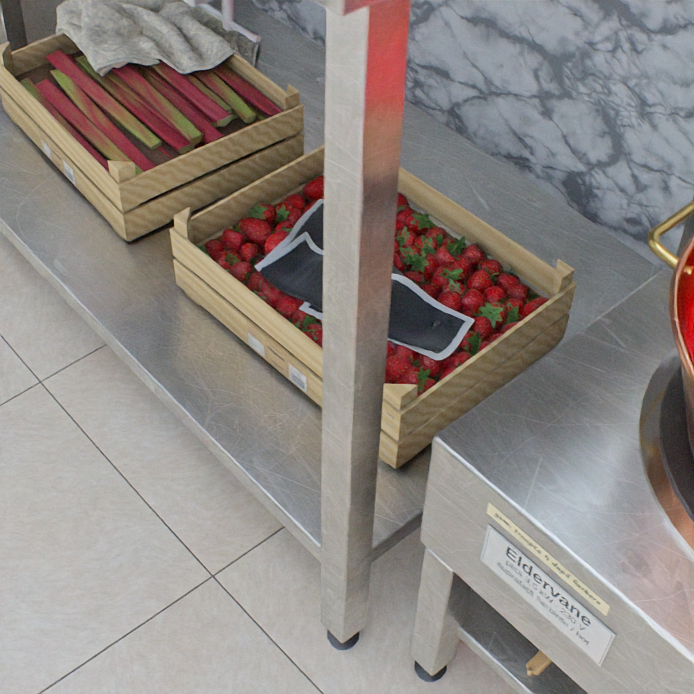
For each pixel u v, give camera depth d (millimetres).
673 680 854
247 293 1278
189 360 1338
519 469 944
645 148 1445
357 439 987
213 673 1269
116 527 1405
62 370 1586
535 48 1510
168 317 1387
